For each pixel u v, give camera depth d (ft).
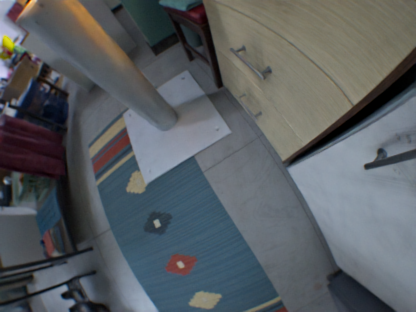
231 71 1.634
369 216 0.621
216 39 1.349
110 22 2.410
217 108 2.473
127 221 2.425
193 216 2.206
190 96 2.572
